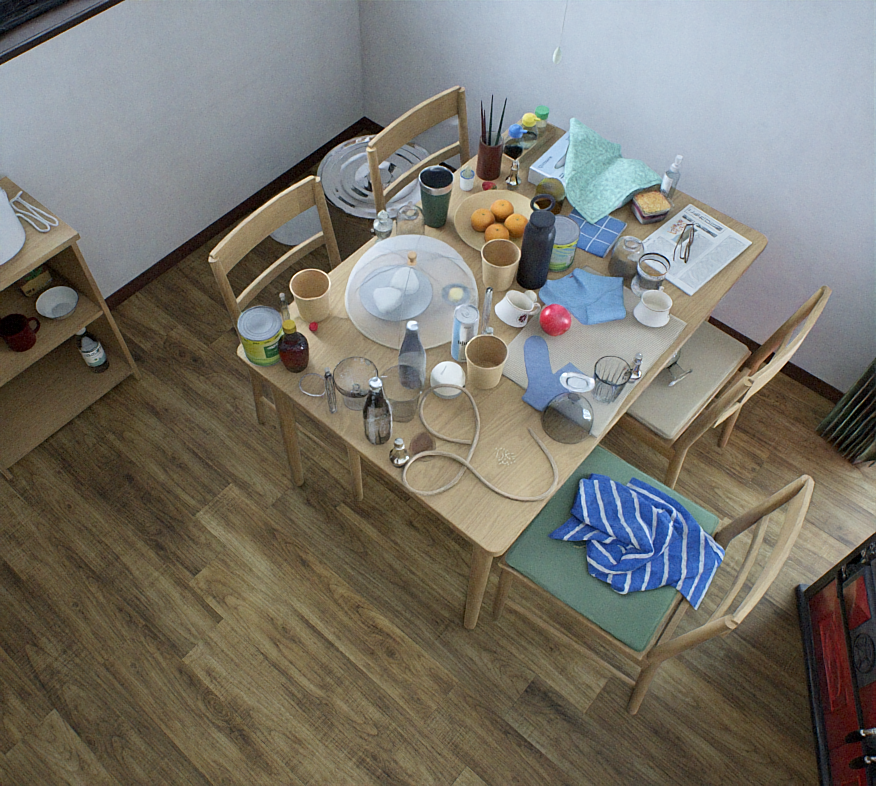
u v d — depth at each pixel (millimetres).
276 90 2908
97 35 2241
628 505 1934
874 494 2501
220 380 2720
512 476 1742
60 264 2396
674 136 2436
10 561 2361
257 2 2612
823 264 2378
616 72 2427
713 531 1963
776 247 2450
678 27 2201
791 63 2059
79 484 2501
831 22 1932
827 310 2474
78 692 2159
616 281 2037
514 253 2001
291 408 2134
